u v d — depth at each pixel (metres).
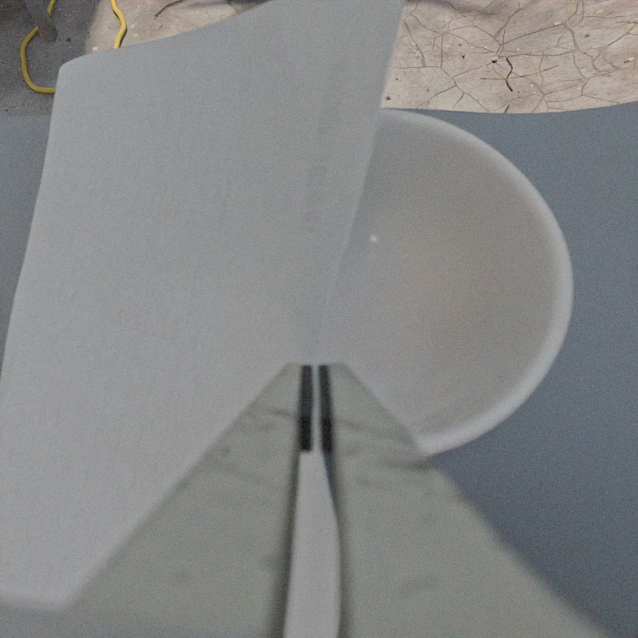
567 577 0.166
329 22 0.115
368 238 0.206
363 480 0.054
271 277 0.133
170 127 0.180
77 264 0.205
